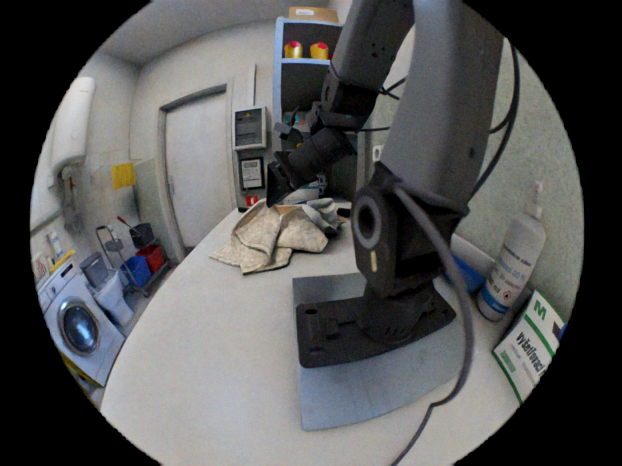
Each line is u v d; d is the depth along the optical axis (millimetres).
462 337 95
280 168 271
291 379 104
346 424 54
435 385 62
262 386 95
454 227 89
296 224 331
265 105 1093
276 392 91
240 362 116
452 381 62
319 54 464
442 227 87
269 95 1117
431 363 85
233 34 681
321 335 131
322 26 349
